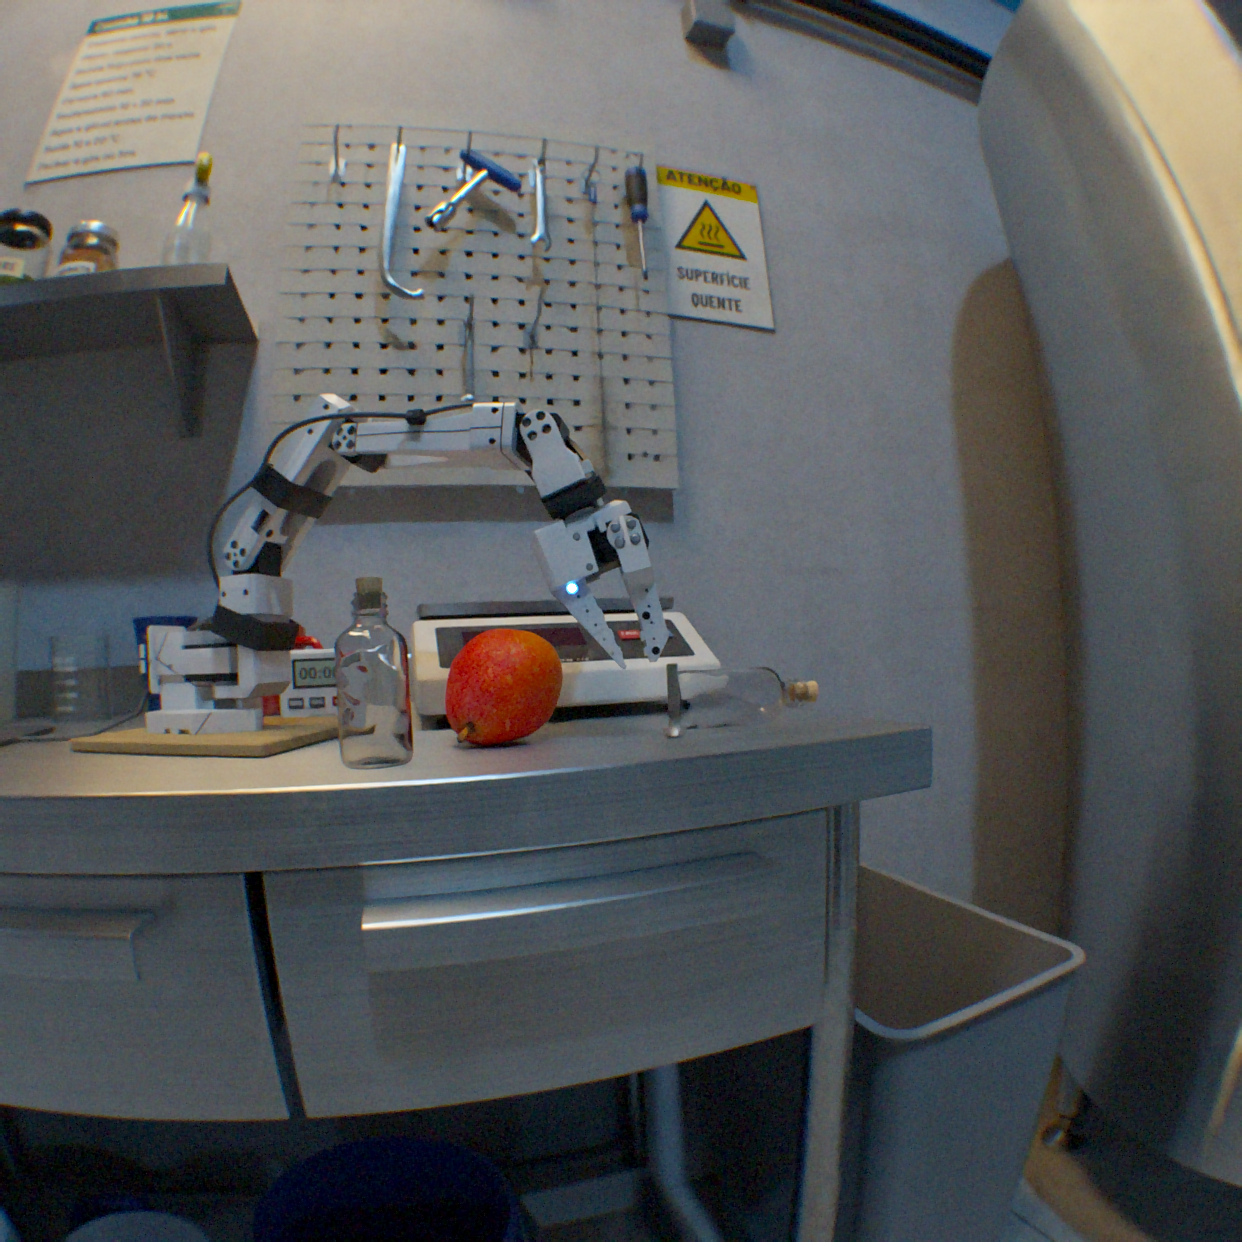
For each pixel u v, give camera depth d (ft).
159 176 2.559
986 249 4.114
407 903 1.014
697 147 3.435
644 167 3.212
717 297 3.405
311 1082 0.974
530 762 1.163
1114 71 1.833
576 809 1.092
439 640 1.875
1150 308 2.043
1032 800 4.004
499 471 2.943
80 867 0.850
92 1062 0.855
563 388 3.041
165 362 2.597
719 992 1.201
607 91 3.282
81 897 0.878
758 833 1.233
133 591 2.548
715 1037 1.196
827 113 3.752
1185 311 1.885
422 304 2.856
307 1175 1.849
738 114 3.536
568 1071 1.108
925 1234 1.707
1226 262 1.667
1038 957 2.050
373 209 2.791
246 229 2.705
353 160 2.761
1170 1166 2.370
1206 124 1.550
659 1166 3.157
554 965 1.110
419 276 2.856
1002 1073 1.755
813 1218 1.344
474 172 3.044
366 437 1.422
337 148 2.617
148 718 1.430
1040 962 2.037
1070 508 2.881
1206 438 1.901
